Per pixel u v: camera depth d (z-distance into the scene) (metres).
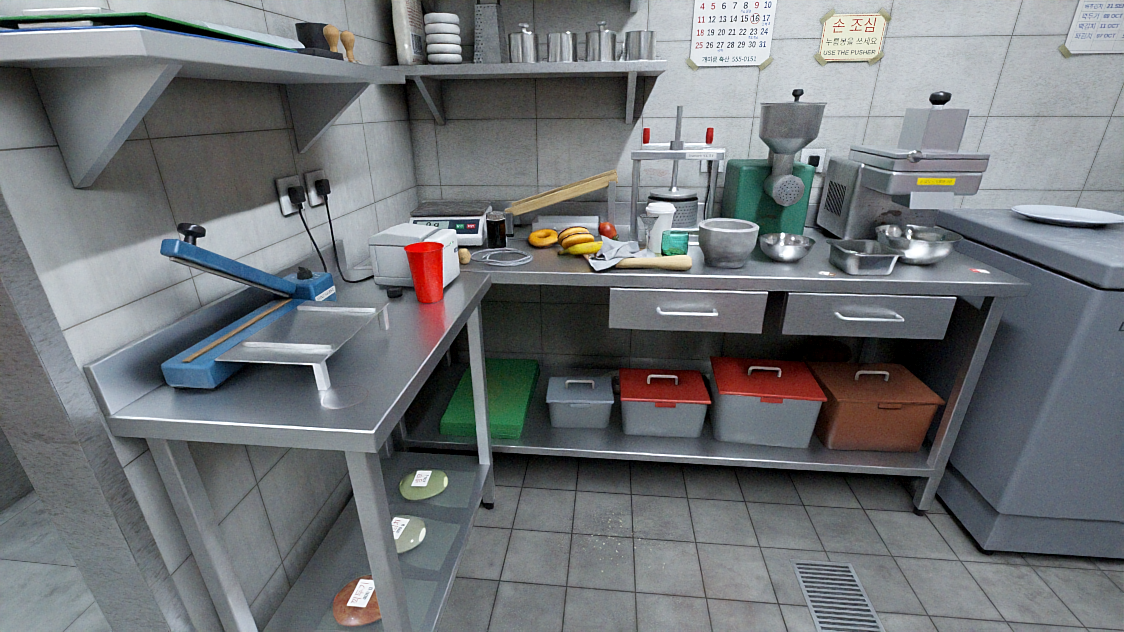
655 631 1.333
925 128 1.386
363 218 1.608
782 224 1.685
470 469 1.639
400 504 1.497
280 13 1.174
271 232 1.171
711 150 1.693
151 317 0.867
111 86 0.667
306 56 0.858
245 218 1.086
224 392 0.850
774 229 1.694
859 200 1.610
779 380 1.728
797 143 1.485
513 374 2.097
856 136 1.807
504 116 1.905
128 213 0.819
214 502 1.023
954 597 1.412
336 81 1.129
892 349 2.112
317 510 1.399
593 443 1.760
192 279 0.951
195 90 0.943
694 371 1.894
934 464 1.606
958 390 1.506
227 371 0.875
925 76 1.711
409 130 1.948
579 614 1.380
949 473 1.689
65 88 0.674
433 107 1.830
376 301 1.244
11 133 0.653
